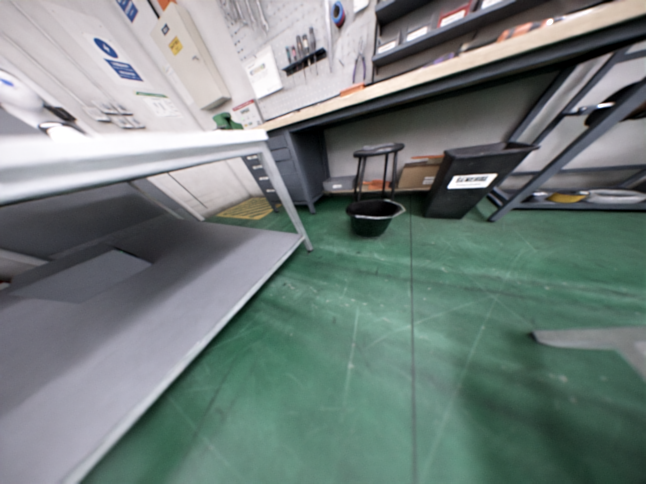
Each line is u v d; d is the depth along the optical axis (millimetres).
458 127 959
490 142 963
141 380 344
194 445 367
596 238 663
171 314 491
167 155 262
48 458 266
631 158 819
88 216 1181
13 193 163
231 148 356
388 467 299
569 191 864
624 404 312
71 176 193
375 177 1441
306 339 524
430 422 335
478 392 359
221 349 545
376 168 1366
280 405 399
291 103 1123
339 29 772
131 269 731
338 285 693
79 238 1168
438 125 984
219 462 339
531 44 402
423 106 937
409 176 1073
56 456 266
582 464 270
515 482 267
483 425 320
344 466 308
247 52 974
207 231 1062
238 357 513
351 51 817
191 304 512
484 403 344
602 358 370
